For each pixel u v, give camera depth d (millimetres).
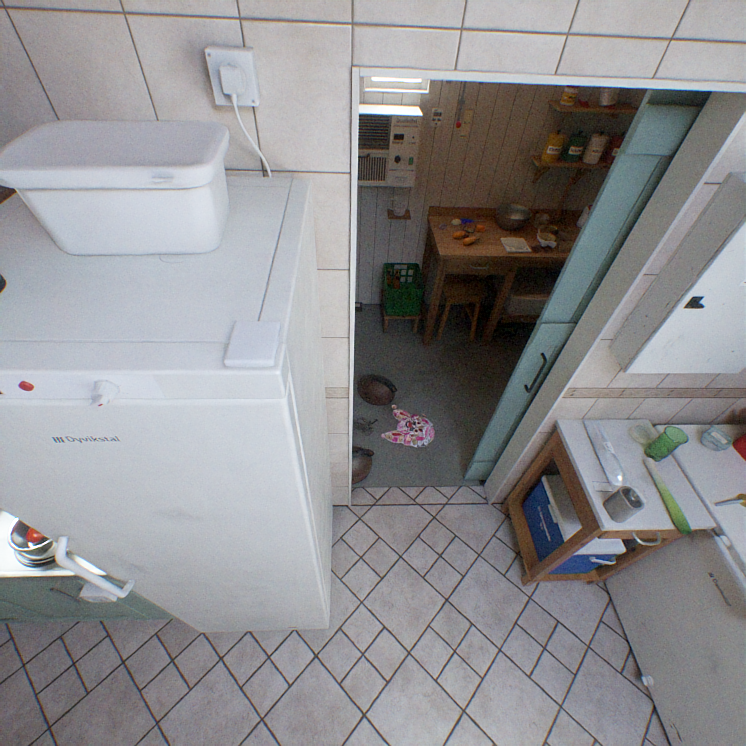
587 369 1458
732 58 771
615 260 1236
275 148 866
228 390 501
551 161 2605
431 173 2774
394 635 1874
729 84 797
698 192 970
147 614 1706
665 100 947
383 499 2337
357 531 2202
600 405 1632
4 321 522
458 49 749
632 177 1082
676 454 1596
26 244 653
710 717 1445
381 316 3513
